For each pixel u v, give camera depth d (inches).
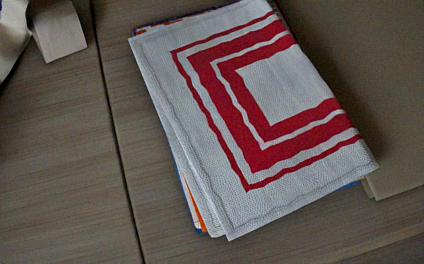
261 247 17.56
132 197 18.63
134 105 20.63
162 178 18.98
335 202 18.32
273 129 18.97
